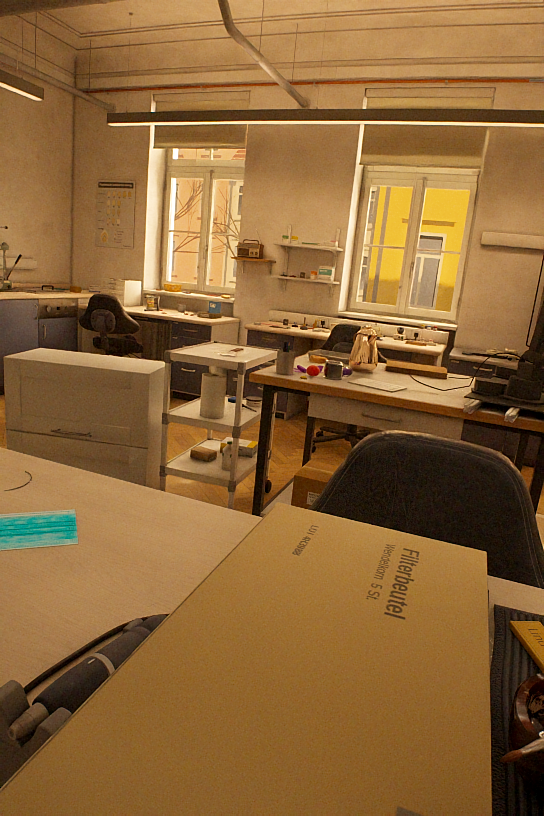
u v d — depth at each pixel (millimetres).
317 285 5130
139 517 718
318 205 4971
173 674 192
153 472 2821
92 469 2733
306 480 2446
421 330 4756
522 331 4561
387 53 4470
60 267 5965
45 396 2667
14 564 580
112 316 4538
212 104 5170
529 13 3781
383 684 196
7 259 5201
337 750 166
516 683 465
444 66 4303
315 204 4979
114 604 531
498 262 4519
